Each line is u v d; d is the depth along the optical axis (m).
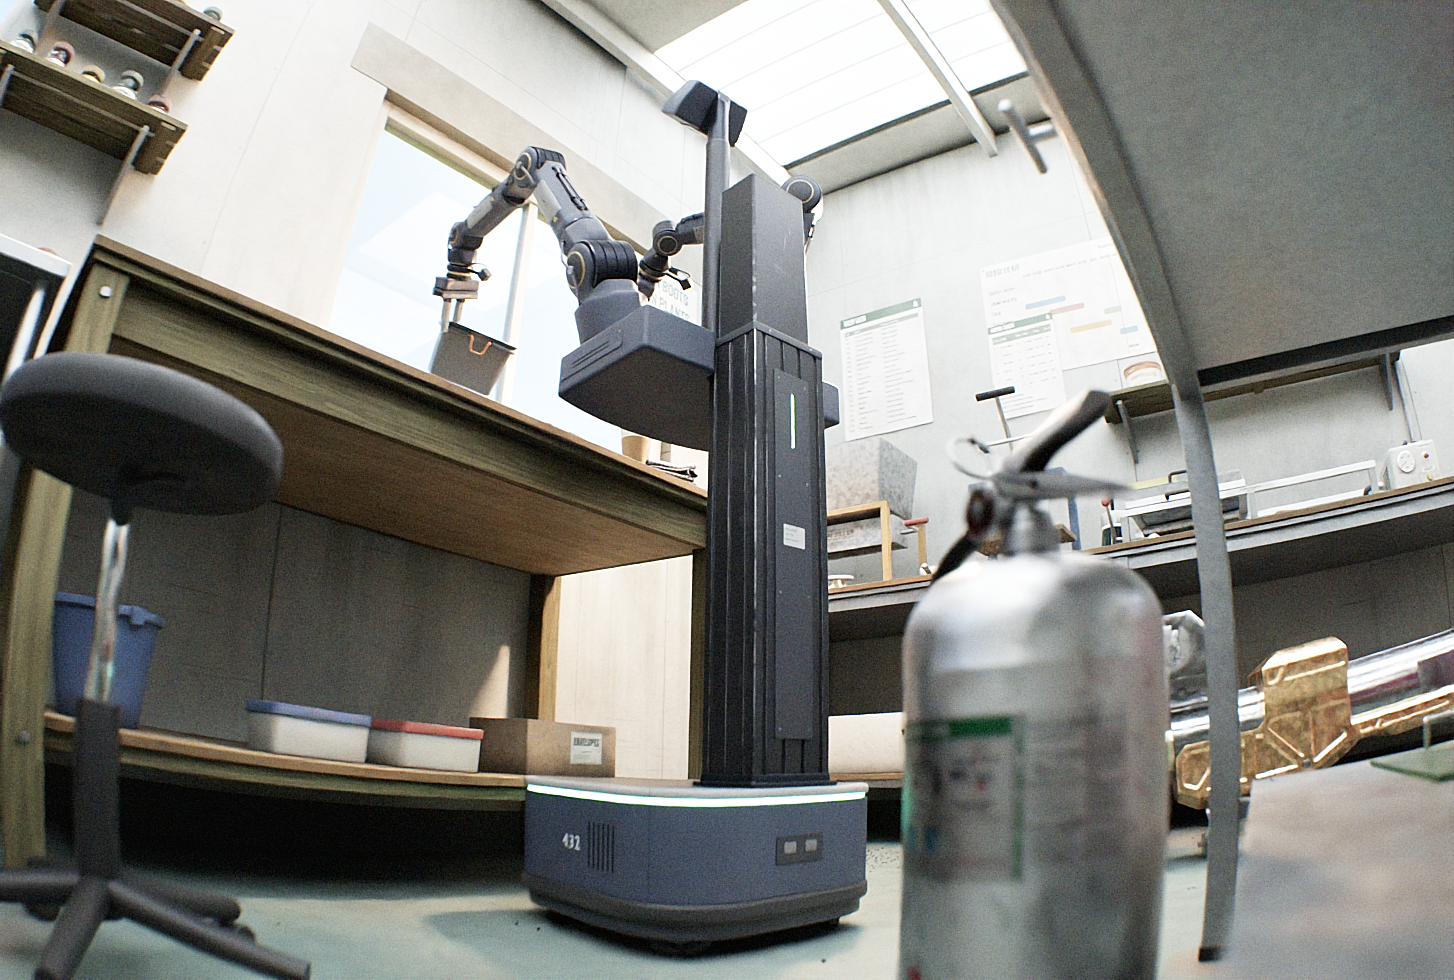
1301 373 2.447
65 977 0.360
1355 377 2.362
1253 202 0.599
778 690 1.209
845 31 3.158
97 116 1.310
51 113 1.251
